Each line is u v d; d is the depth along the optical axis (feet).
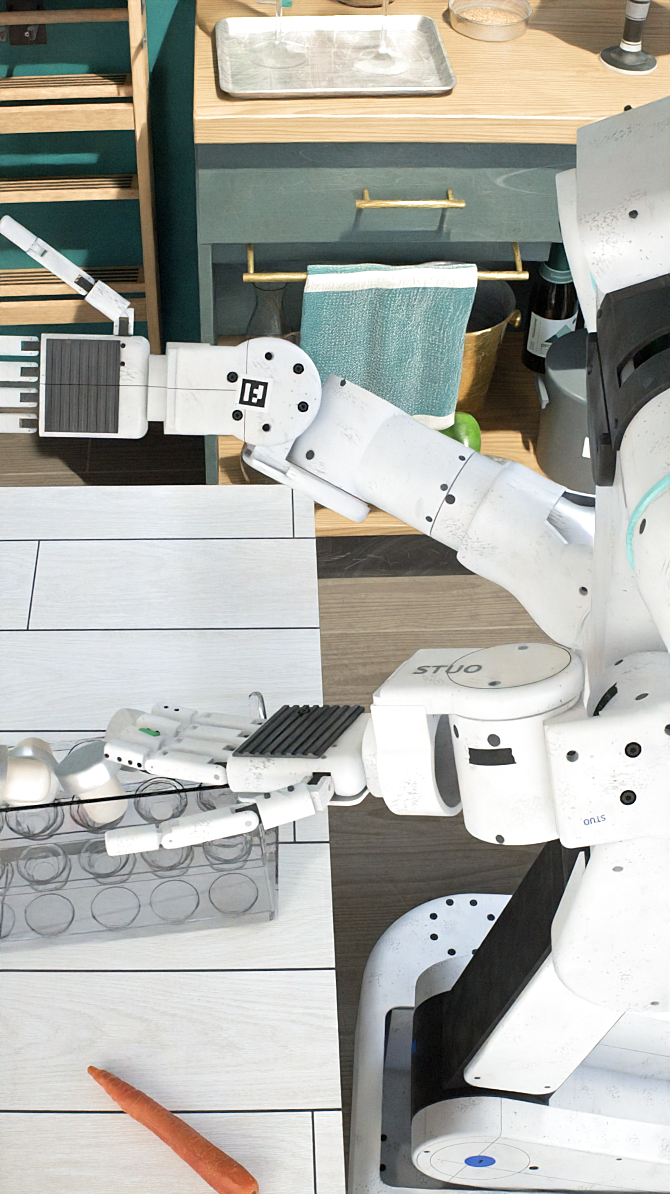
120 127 7.390
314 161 6.159
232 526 5.111
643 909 3.295
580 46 6.453
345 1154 5.966
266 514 5.156
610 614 2.872
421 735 2.768
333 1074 3.743
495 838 2.754
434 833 7.090
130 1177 3.531
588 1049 4.186
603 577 2.951
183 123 7.850
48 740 4.457
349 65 6.220
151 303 8.256
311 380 3.685
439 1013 4.675
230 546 5.044
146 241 7.929
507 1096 4.432
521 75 6.227
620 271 2.278
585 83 6.202
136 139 7.436
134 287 8.273
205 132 5.939
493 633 7.983
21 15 7.053
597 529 3.069
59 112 7.295
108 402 3.757
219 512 5.156
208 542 5.054
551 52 6.396
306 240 6.446
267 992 3.902
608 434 2.592
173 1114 3.610
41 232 8.290
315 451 3.796
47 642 4.725
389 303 6.514
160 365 3.747
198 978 3.924
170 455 8.888
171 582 4.921
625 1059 5.038
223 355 3.646
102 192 7.775
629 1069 5.095
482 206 6.369
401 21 6.477
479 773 2.726
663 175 2.262
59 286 8.237
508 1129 4.363
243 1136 3.618
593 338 2.784
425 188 6.287
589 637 3.379
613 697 2.746
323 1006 3.878
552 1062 4.255
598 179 2.345
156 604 4.852
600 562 3.015
